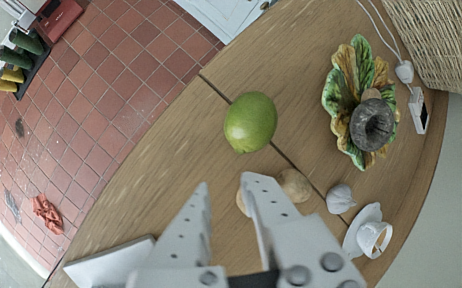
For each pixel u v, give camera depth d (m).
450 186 0.274
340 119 0.247
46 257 0.874
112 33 0.938
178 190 0.227
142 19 0.980
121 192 0.208
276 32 0.243
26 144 0.818
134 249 0.201
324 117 0.275
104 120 0.985
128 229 0.213
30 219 0.836
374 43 0.306
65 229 0.936
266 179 0.100
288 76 0.253
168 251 0.060
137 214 0.215
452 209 0.237
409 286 0.225
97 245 0.201
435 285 0.163
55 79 0.856
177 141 0.222
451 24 0.158
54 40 0.777
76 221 0.962
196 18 1.060
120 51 0.969
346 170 0.299
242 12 0.780
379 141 0.234
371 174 0.324
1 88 0.568
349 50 0.243
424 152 0.400
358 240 0.307
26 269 0.787
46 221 0.845
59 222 0.910
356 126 0.234
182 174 0.227
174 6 1.022
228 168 0.241
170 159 0.221
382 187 0.344
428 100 0.408
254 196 0.087
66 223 0.938
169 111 0.216
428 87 0.392
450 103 0.369
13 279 0.700
